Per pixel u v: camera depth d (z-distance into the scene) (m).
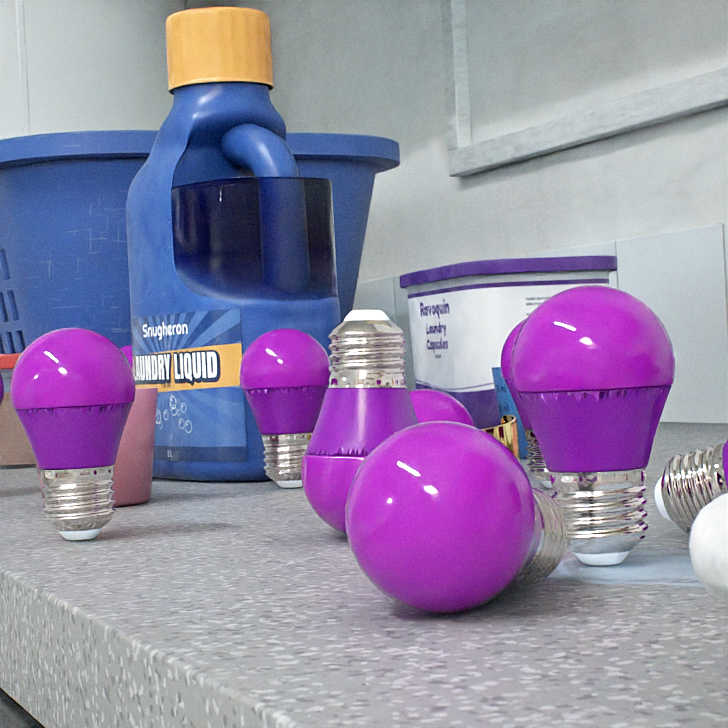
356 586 0.449
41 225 1.293
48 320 1.315
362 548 0.385
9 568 0.531
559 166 1.468
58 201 1.281
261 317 0.855
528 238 1.527
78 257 1.289
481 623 0.377
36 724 0.699
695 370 1.264
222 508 0.714
